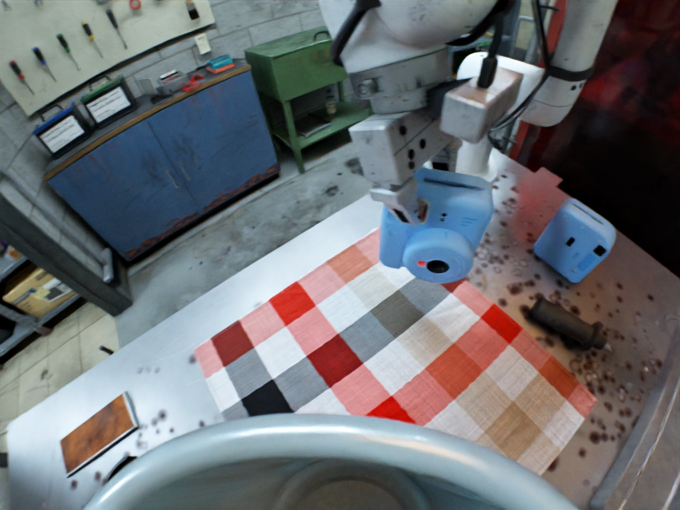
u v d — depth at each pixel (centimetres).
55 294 135.3
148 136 123.8
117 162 121.3
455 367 34.6
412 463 9.1
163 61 134.2
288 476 26.4
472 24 11.3
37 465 29.4
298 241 51.8
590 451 24.0
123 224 144.2
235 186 178.2
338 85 210.1
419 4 10.1
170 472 9.5
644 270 36.6
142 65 128.3
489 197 22.1
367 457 9.5
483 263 43.7
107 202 130.1
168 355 41.0
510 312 37.9
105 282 129.9
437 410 31.7
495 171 46.0
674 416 22.4
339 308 42.6
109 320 145.4
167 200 154.0
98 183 120.8
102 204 128.7
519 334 35.5
